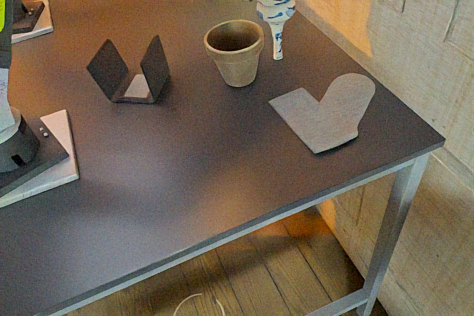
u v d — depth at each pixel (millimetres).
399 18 707
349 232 1334
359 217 1206
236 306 1369
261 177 625
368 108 700
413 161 663
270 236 1531
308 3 1008
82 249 577
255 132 694
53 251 581
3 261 580
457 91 641
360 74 762
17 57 963
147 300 1423
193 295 1413
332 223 1464
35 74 903
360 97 715
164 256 553
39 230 609
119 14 1048
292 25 911
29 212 636
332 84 752
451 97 659
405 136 646
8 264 576
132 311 1403
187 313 1374
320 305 1338
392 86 800
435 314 991
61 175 664
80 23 1040
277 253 1481
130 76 847
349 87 737
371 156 627
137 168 671
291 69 803
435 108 705
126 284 577
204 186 627
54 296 533
